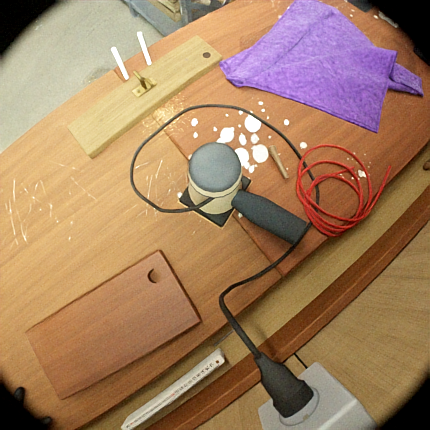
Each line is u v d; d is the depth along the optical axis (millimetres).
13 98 1510
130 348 371
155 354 385
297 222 352
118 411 406
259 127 457
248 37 503
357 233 463
